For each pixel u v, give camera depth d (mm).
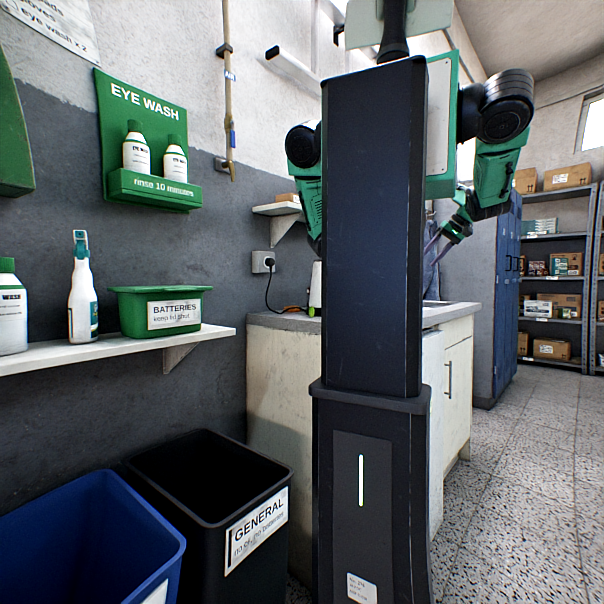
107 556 880
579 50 3918
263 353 1306
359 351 553
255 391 1342
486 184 749
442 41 2958
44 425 886
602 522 1631
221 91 1256
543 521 1564
